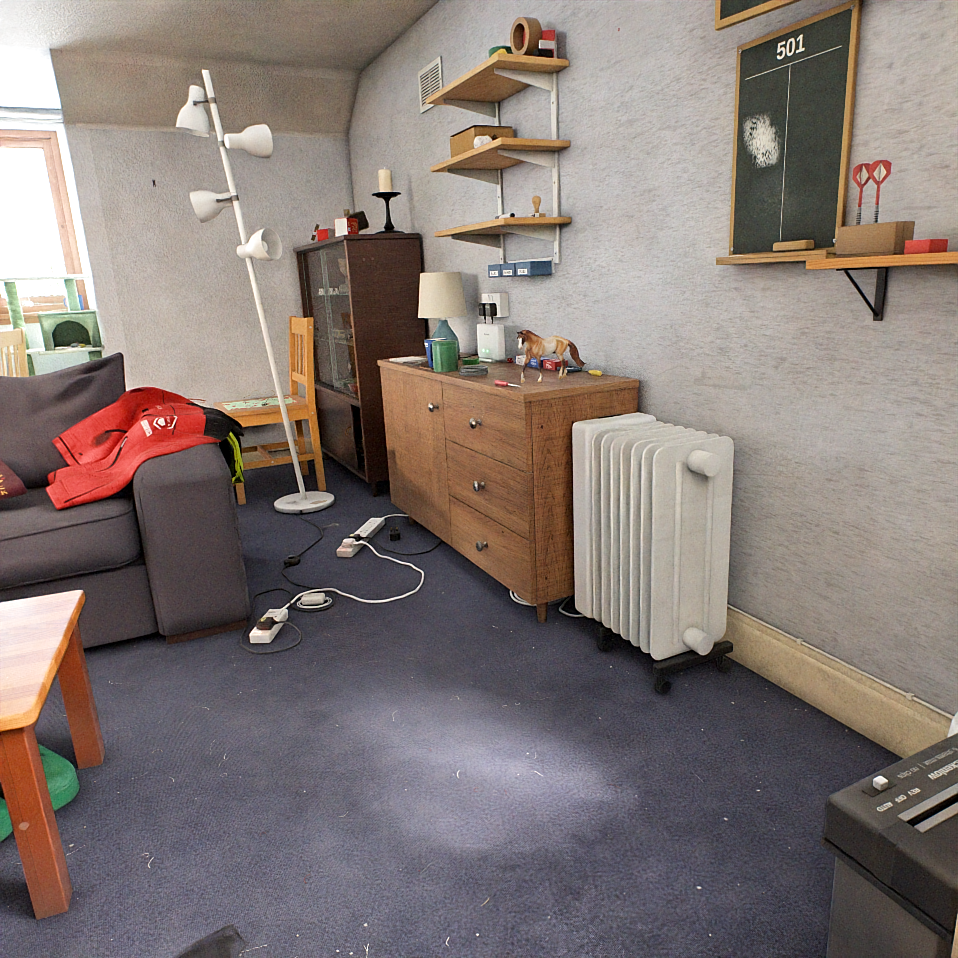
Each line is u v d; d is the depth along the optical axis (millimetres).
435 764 1547
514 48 2212
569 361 2401
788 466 1656
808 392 1575
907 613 1447
